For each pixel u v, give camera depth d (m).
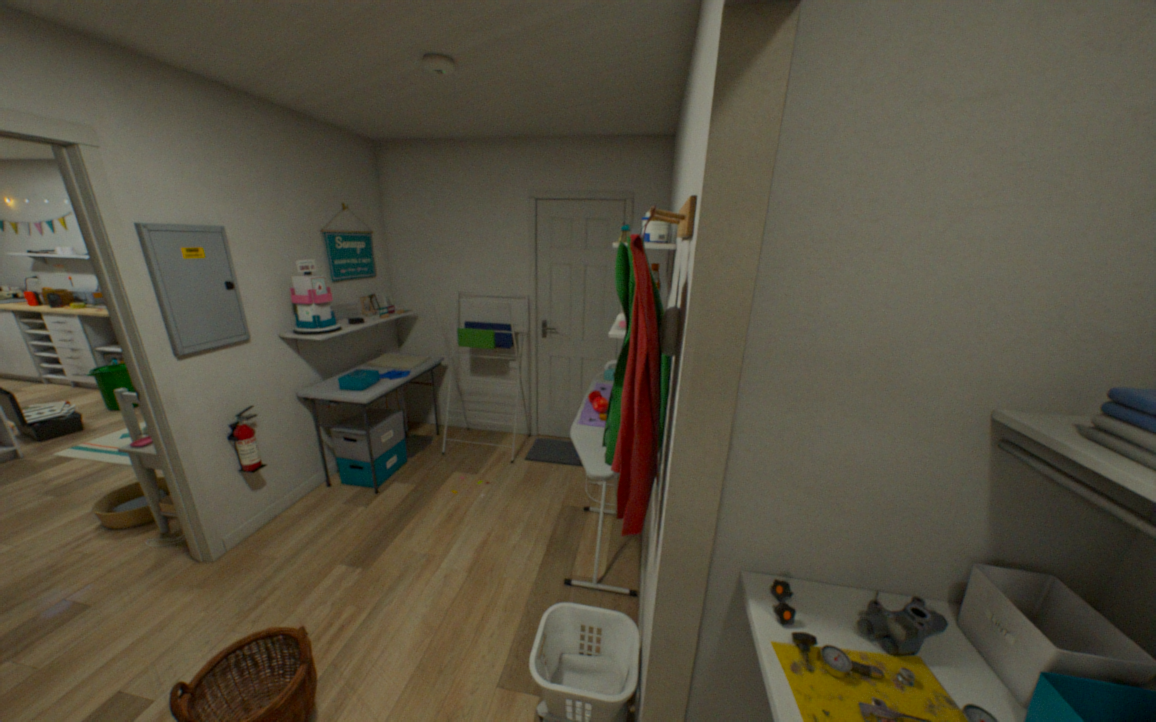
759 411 0.917
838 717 0.726
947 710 0.741
